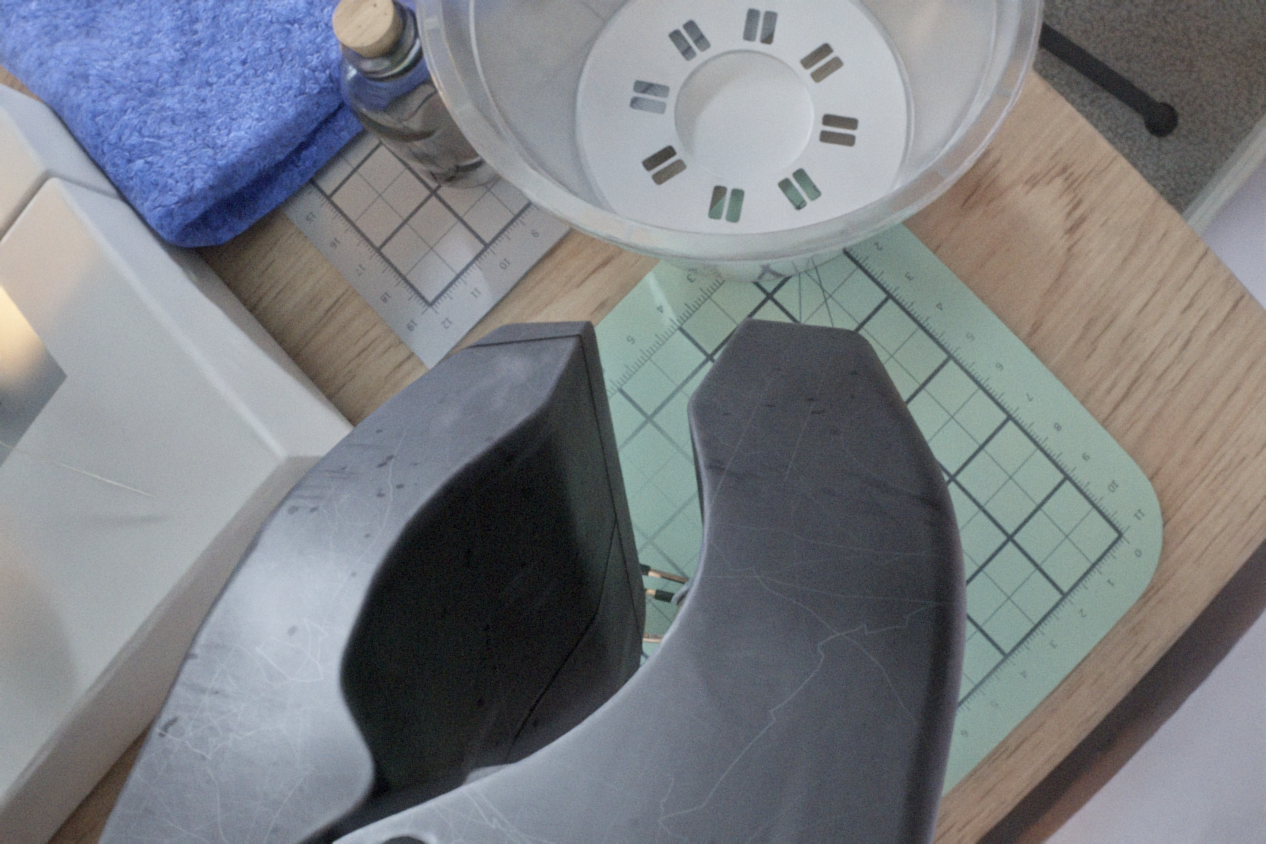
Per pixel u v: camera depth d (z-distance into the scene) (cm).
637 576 18.0
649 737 8.6
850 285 32.7
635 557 17.8
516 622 13.3
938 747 8.2
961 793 32.1
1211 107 102.1
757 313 33.0
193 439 27.3
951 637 8.9
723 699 8.7
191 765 8.8
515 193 34.1
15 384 28.1
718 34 32.5
